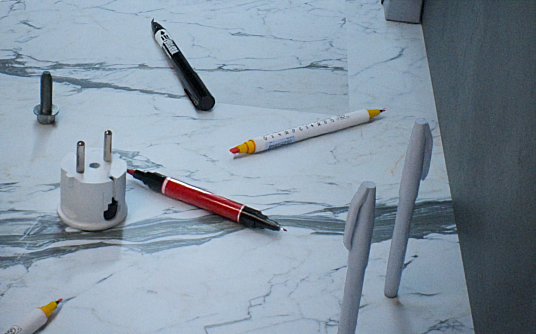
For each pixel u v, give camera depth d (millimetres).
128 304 780
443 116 1004
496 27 815
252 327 770
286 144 976
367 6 1235
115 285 797
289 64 1104
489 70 824
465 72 919
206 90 1015
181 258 829
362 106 1043
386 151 979
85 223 847
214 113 1012
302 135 977
